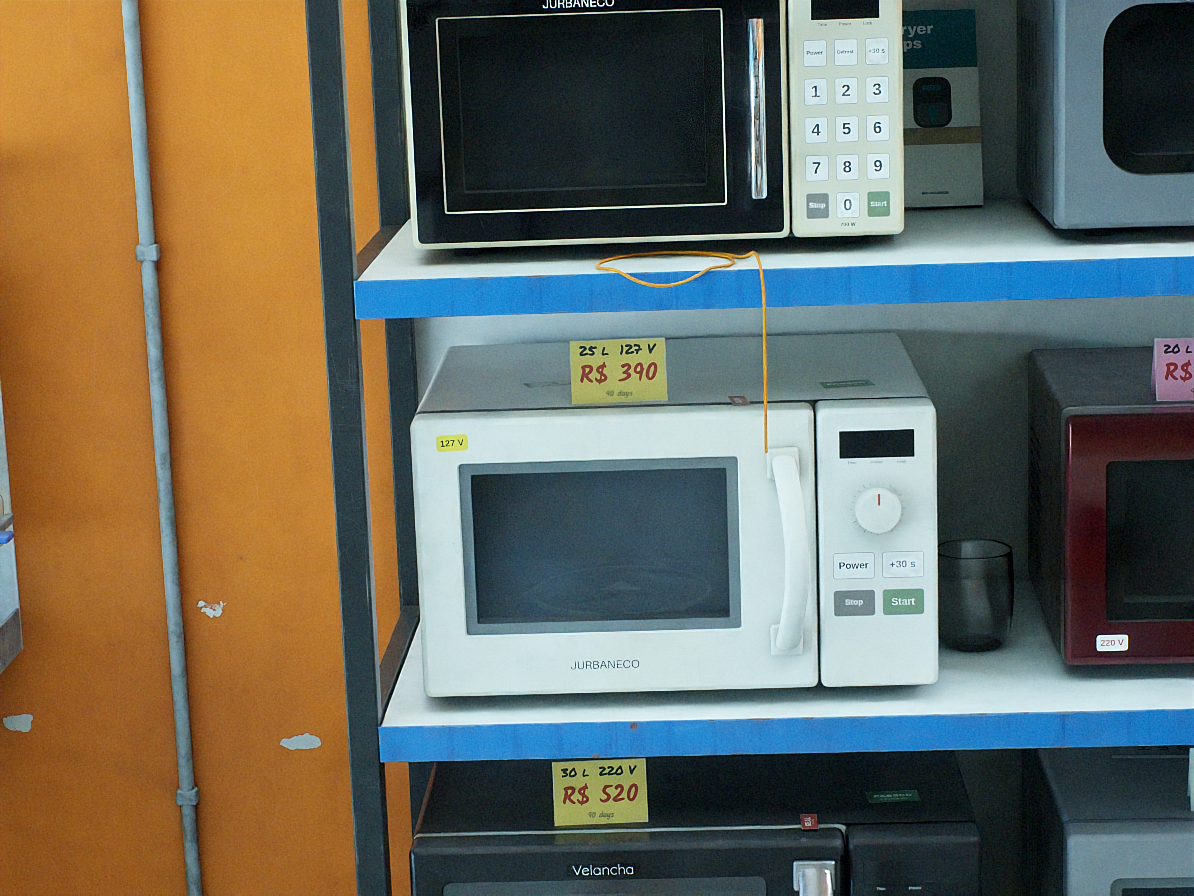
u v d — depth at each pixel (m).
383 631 2.874
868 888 2.420
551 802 2.535
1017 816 2.881
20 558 2.870
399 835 2.925
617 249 2.458
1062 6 2.321
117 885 2.950
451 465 2.380
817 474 2.378
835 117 2.348
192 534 2.857
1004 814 2.881
